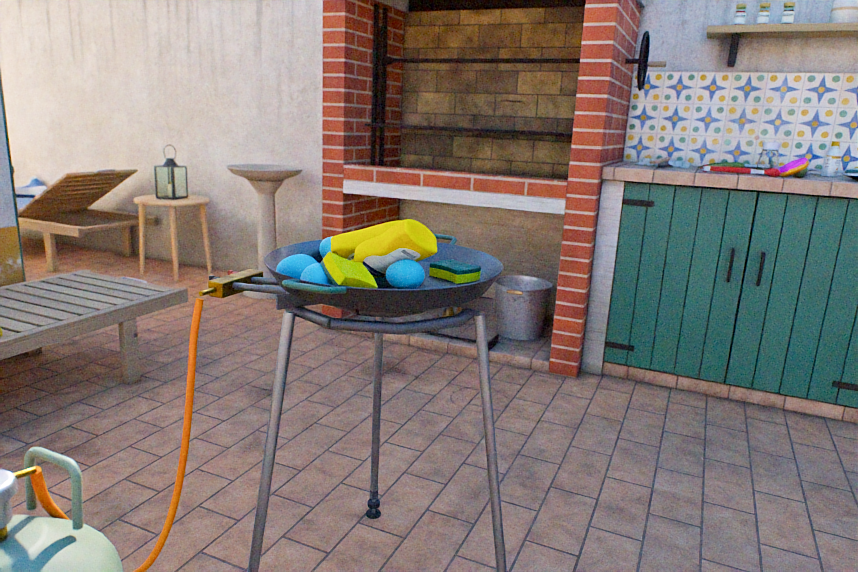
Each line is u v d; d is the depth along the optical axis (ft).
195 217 14.125
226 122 13.207
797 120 8.970
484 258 4.306
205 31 12.935
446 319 3.603
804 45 8.786
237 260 13.884
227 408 7.496
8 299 7.823
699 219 8.032
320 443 6.785
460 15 10.421
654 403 8.170
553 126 10.180
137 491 5.784
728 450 7.032
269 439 3.794
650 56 9.619
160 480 5.972
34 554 2.708
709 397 8.435
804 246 7.612
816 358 7.816
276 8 12.134
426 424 7.321
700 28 9.265
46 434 6.716
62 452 6.380
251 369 8.680
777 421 7.810
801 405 8.067
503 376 8.831
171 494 5.762
